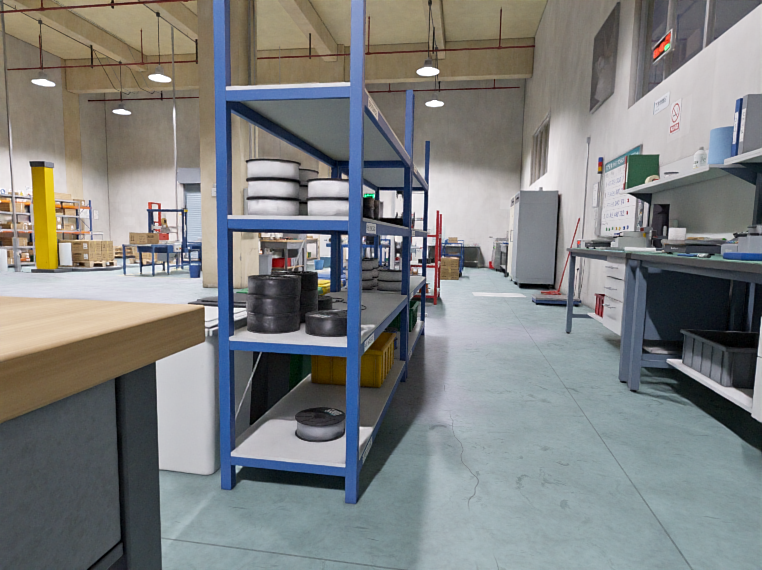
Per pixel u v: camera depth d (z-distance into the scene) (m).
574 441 2.242
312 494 1.738
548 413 2.600
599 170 6.357
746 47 3.173
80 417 0.346
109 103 17.881
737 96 3.257
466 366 3.529
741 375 2.365
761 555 1.445
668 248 2.792
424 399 2.788
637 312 2.947
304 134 2.287
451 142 15.985
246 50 8.157
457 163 16.020
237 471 1.897
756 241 2.186
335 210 1.692
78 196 16.847
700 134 3.753
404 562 1.383
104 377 0.320
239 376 2.014
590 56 7.259
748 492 1.811
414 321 4.265
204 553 1.406
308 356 2.952
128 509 0.395
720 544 1.494
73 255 11.594
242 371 2.037
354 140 1.554
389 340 2.748
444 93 15.867
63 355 0.287
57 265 10.971
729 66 3.371
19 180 14.594
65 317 0.365
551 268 9.224
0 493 0.287
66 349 0.289
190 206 17.717
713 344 2.467
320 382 2.574
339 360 2.544
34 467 0.310
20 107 14.538
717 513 1.666
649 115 4.819
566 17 9.194
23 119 14.651
